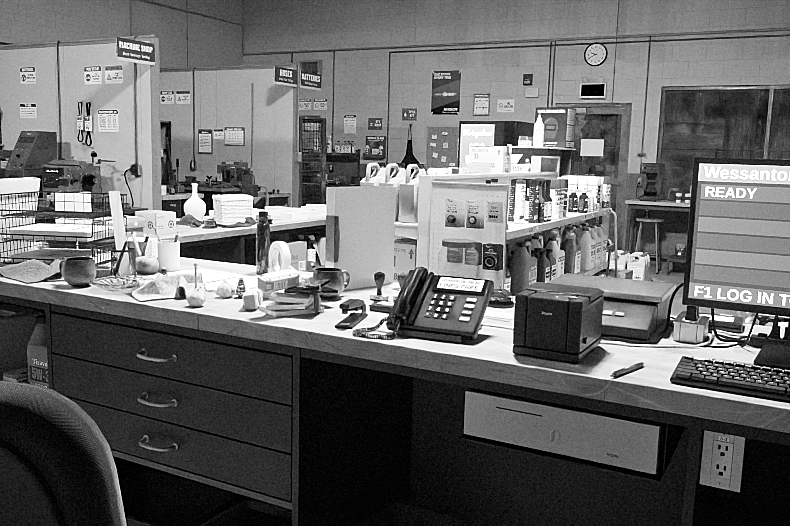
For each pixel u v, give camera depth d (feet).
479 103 34.917
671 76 30.877
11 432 2.047
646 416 4.769
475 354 5.288
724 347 5.659
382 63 37.087
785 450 6.272
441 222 12.445
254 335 6.113
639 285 6.491
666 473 6.758
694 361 4.919
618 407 4.847
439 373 5.437
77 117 25.172
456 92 35.404
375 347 5.577
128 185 23.978
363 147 38.125
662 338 5.914
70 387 7.375
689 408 4.563
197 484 8.236
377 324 5.916
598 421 4.952
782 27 28.805
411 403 7.904
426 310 5.810
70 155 25.743
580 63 32.554
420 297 5.882
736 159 5.197
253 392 6.271
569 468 7.186
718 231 5.297
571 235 16.036
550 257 14.570
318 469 6.403
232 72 31.508
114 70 24.301
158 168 24.081
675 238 31.506
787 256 5.109
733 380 4.588
